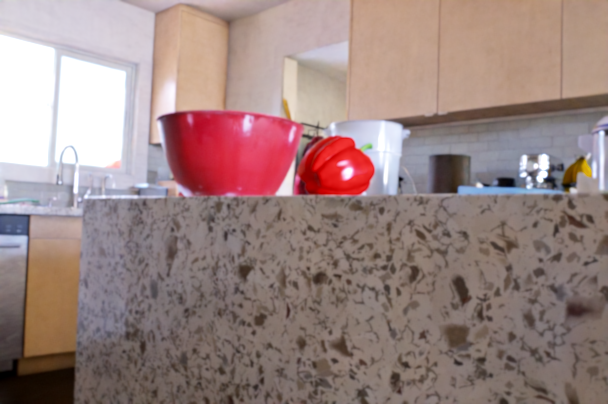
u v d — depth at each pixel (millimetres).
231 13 3971
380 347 525
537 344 424
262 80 3863
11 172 3255
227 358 679
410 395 499
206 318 712
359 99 2849
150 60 3977
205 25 3965
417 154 2957
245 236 668
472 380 459
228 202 694
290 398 602
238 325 668
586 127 2375
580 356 402
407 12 2674
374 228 537
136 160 3898
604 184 834
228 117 886
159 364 781
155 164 4026
